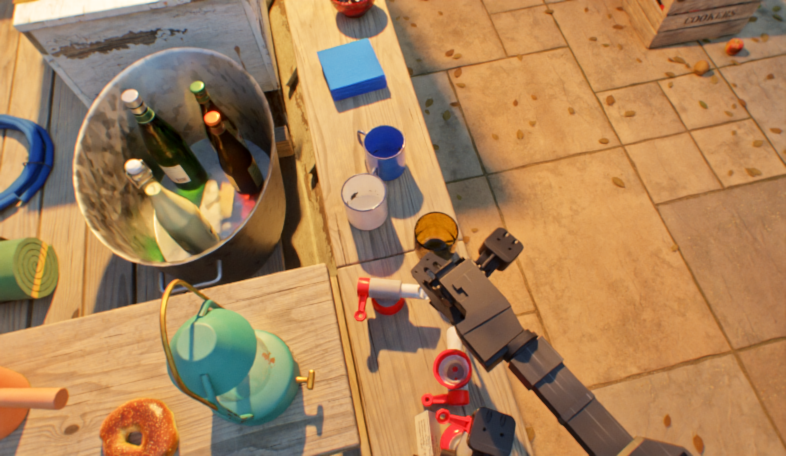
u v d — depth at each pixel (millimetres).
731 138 2057
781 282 1774
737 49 2213
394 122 1046
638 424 1570
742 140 2051
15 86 1333
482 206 1932
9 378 654
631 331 1703
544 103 2156
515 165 2015
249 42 1163
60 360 710
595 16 2388
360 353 831
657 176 1980
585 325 1715
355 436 660
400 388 805
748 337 1688
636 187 1960
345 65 1068
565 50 2293
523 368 510
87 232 1147
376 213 885
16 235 1131
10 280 957
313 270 766
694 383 1623
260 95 996
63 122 1277
